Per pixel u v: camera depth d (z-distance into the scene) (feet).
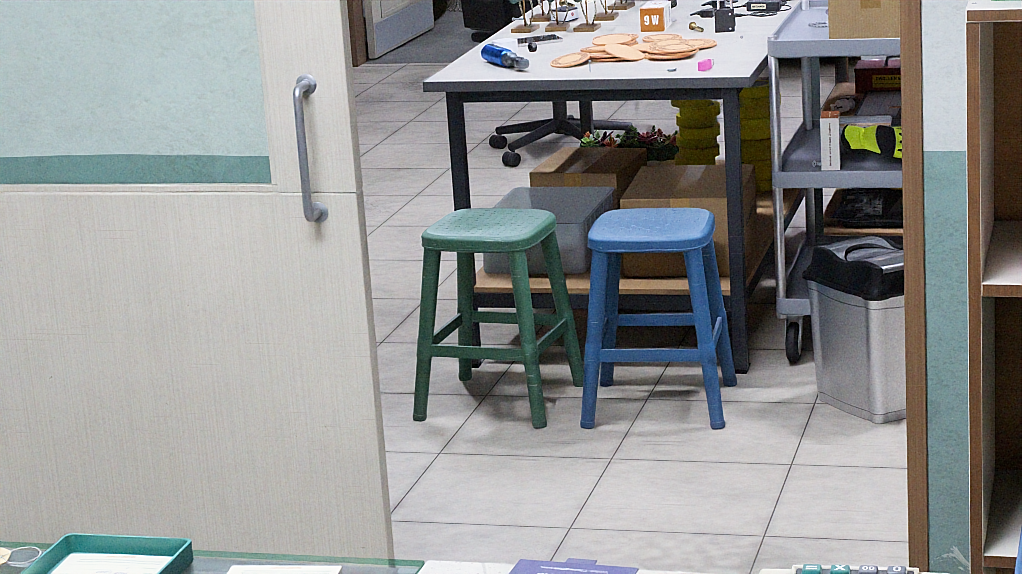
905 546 13.994
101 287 11.436
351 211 10.945
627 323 17.250
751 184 18.326
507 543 14.472
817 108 19.484
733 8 18.611
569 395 17.295
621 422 16.607
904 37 10.125
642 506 14.944
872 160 17.690
